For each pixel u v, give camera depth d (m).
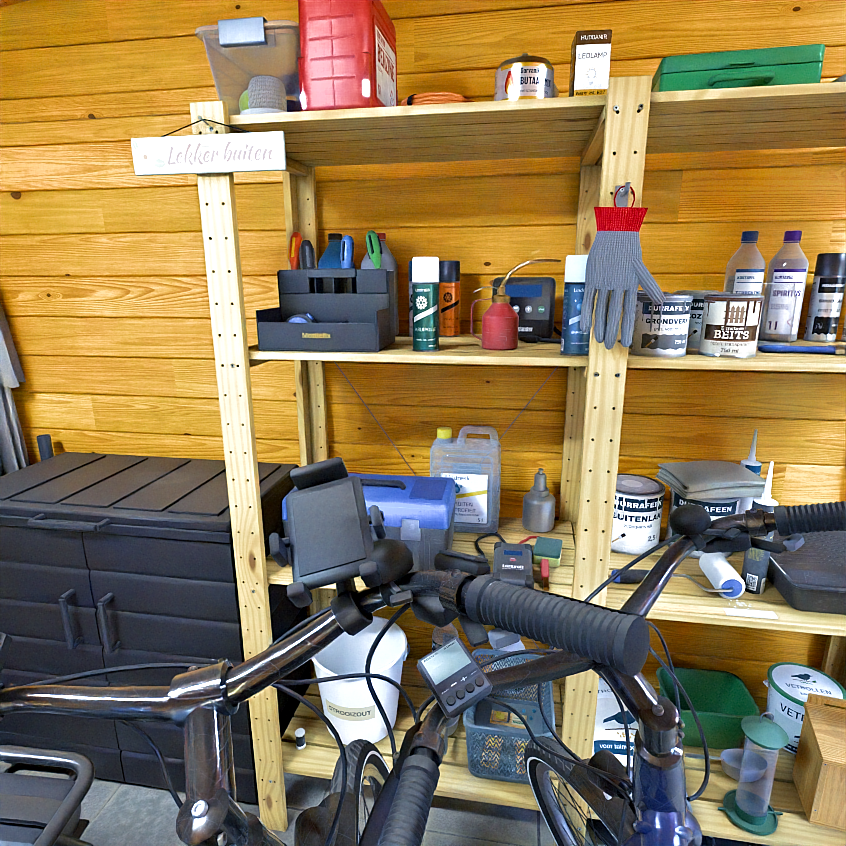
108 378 1.808
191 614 1.407
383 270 1.248
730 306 1.052
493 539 1.510
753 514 0.687
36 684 0.547
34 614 1.497
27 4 1.555
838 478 1.506
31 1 1.551
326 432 1.688
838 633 1.125
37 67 1.594
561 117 1.038
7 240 1.746
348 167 1.519
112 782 1.643
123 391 1.811
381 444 1.713
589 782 0.914
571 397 1.533
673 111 1.003
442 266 1.417
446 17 1.390
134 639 1.459
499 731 1.365
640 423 1.558
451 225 1.512
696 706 1.639
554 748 1.039
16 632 1.524
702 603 1.212
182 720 0.473
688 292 1.212
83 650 1.500
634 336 1.122
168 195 1.623
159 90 1.555
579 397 1.529
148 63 1.539
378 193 1.522
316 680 0.562
